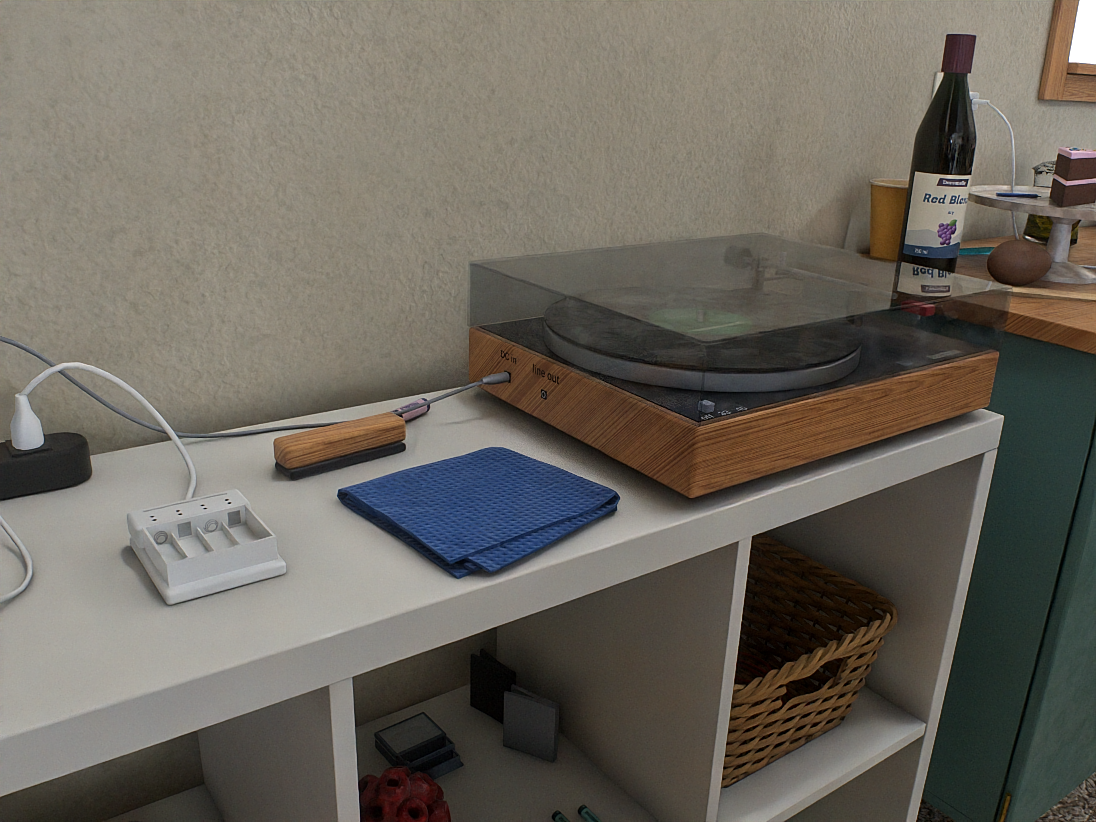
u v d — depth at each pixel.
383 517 0.699
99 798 0.941
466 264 1.009
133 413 0.850
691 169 1.154
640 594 0.899
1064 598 1.092
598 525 0.714
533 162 1.019
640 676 0.922
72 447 0.737
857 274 1.243
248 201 0.854
